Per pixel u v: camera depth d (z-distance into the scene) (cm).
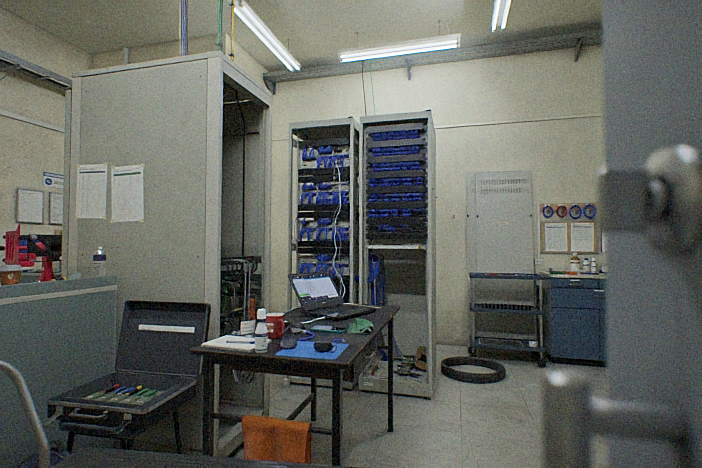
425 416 253.2
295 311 218.7
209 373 141.2
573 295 359.3
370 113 464.7
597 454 208.1
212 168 191.3
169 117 198.8
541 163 412.6
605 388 303.6
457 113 437.4
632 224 19.0
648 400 21.1
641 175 19.0
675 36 18.9
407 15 372.2
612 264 25.0
